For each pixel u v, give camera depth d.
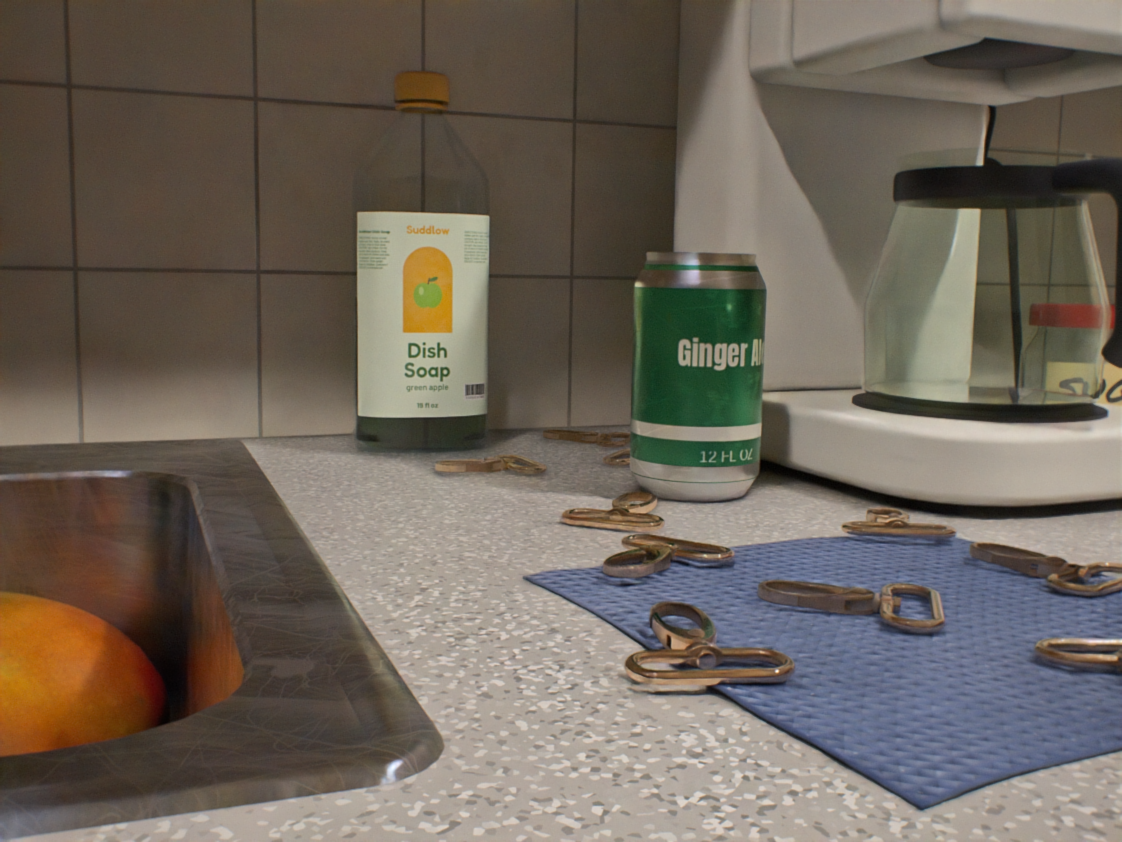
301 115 0.730
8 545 0.591
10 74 0.669
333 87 0.735
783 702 0.296
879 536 0.477
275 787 0.241
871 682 0.313
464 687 0.307
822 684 0.311
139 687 0.534
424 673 0.317
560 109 0.791
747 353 0.553
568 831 0.229
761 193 0.665
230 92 0.713
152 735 0.266
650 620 0.348
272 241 0.733
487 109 0.773
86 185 0.691
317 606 0.366
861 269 0.701
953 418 0.567
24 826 0.223
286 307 0.742
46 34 0.673
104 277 0.701
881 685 0.311
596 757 0.264
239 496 0.545
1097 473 0.545
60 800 0.230
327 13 0.728
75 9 0.677
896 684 0.311
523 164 0.786
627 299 0.827
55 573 0.600
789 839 0.227
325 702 0.288
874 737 0.275
